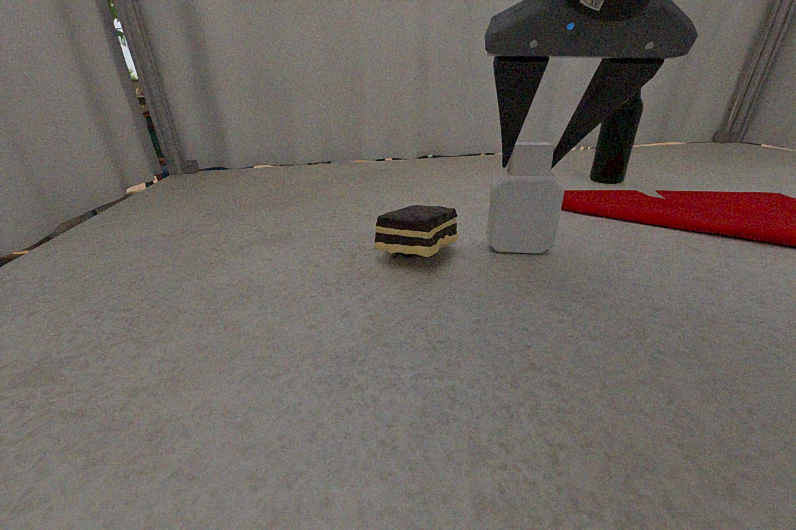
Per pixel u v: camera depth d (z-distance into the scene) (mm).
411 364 256
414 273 376
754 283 339
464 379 242
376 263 399
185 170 833
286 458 194
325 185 708
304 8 763
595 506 168
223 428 213
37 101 521
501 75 278
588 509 167
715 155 854
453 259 402
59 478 188
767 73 913
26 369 263
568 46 252
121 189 673
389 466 189
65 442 207
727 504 167
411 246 367
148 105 762
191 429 213
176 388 242
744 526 159
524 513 167
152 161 828
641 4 216
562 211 534
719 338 271
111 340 290
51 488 183
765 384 230
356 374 249
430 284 355
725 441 196
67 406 231
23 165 480
